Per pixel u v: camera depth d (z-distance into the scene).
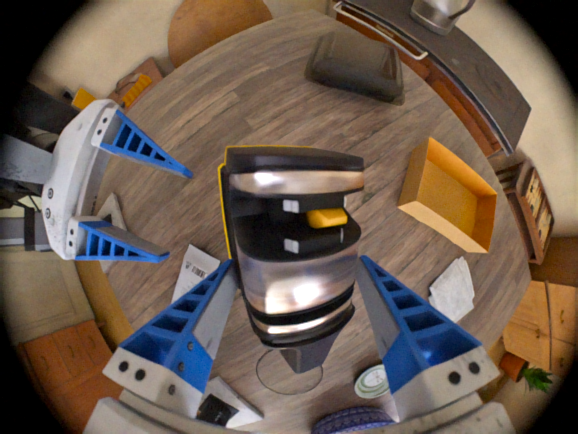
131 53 0.473
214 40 0.702
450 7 0.188
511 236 0.279
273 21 0.345
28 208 0.102
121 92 0.556
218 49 0.338
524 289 0.264
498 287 0.271
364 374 0.249
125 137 0.077
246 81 0.322
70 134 0.053
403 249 0.288
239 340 0.282
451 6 0.184
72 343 0.564
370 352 0.275
